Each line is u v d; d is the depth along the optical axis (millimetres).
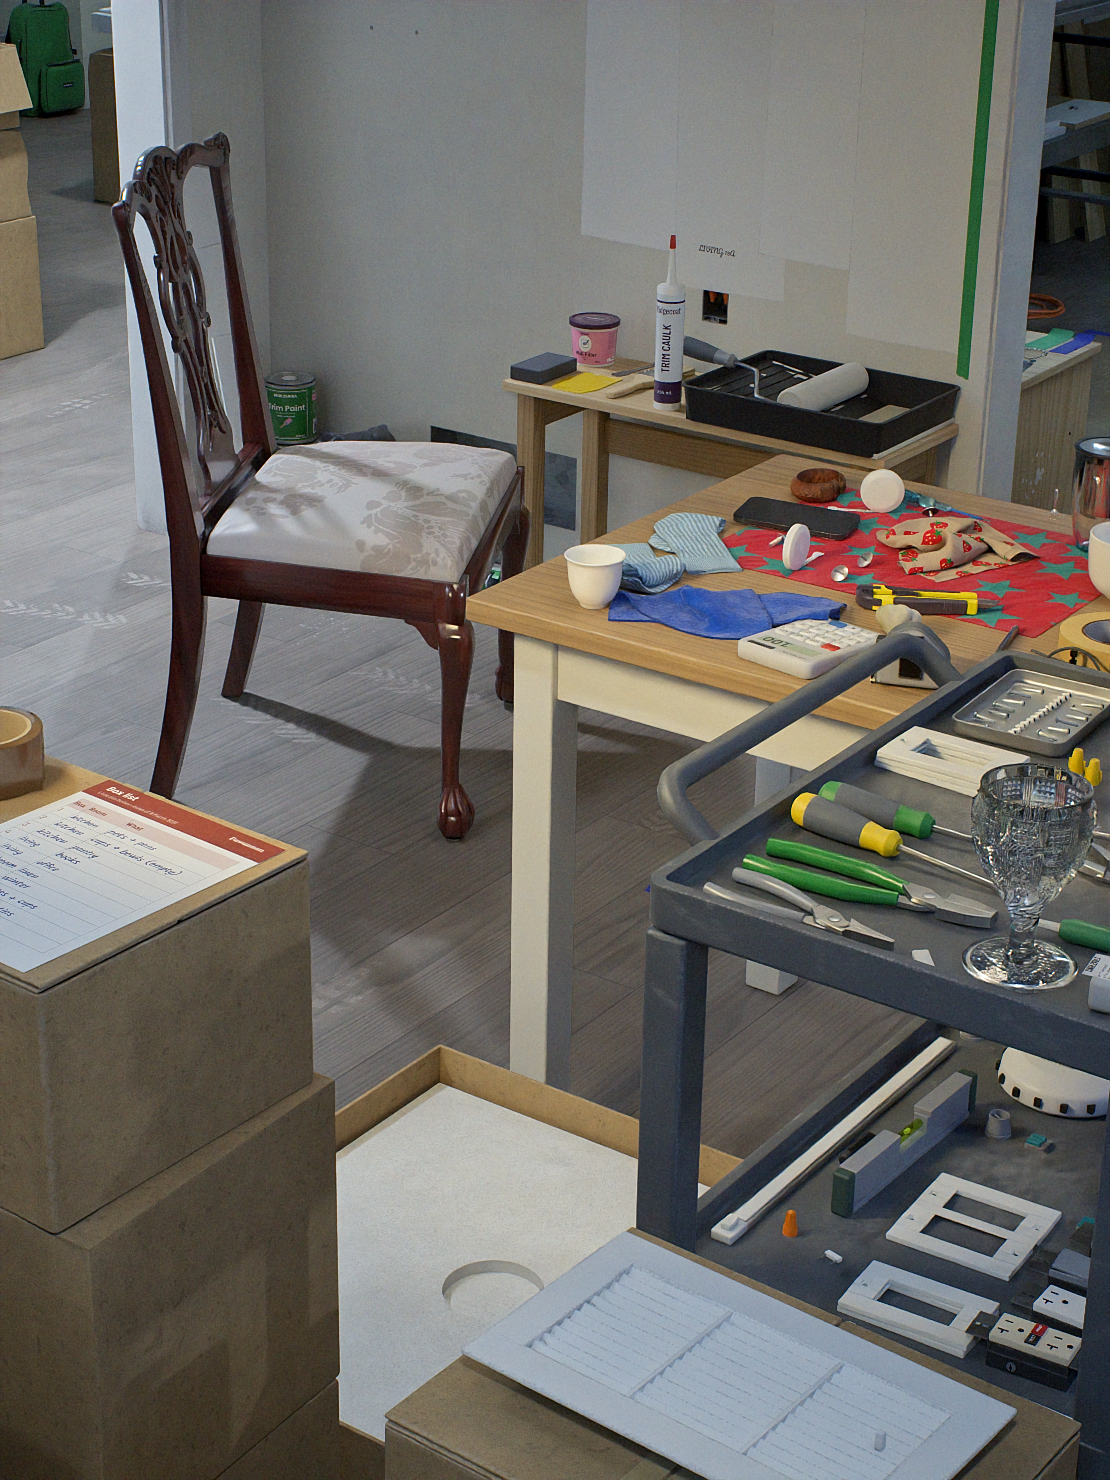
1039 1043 1904
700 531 3195
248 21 5228
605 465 5051
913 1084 2513
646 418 4661
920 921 2063
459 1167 3003
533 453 4841
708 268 4832
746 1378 1907
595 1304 1985
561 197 4972
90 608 5066
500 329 5154
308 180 5317
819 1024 3632
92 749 4452
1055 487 5061
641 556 3123
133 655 4846
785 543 3069
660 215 4856
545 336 5096
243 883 2129
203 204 5187
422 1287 2789
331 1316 2363
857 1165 2308
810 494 3318
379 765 4410
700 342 4692
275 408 5368
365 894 3972
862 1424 1855
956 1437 1840
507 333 5147
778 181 4690
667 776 2168
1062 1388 2089
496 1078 3126
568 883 3157
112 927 2054
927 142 4498
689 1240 2205
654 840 4161
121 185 5231
